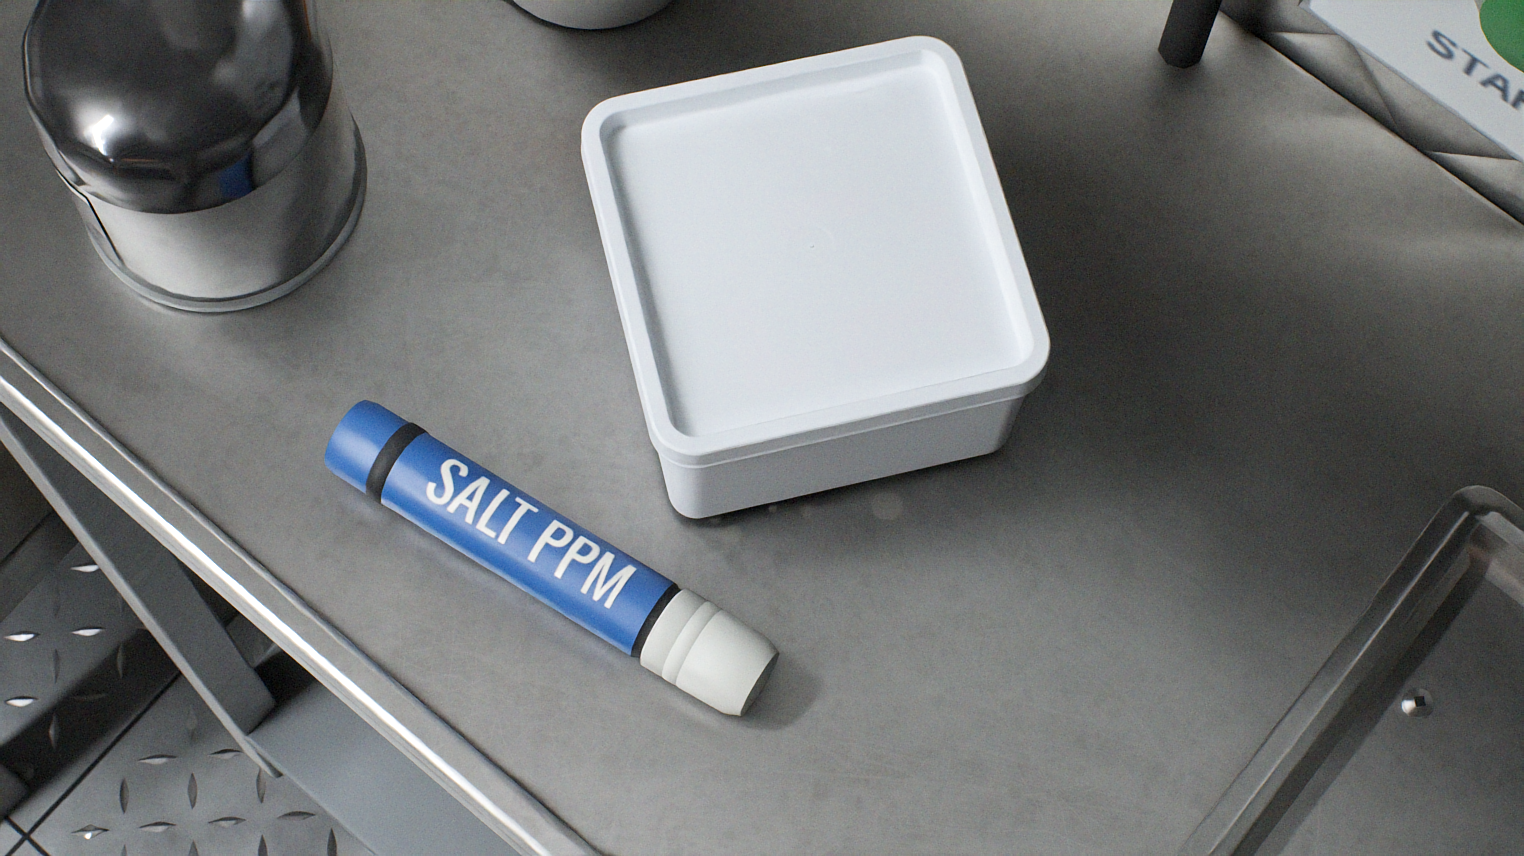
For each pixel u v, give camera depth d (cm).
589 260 76.2
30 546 126.1
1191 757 70.5
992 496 73.4
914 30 79.6
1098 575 72.5
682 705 70.8
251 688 138.1
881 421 67.0
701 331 68.2
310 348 74.9
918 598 72.2
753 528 72.9
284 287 75.0
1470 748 70.2
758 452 66.9
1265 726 70.8
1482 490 71.3
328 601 71.8
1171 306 76.0
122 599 157.6
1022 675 71.3
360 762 142.4
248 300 74.8
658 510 73.1
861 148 70.4
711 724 70.6
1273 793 67.7
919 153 70.4
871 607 72.0
